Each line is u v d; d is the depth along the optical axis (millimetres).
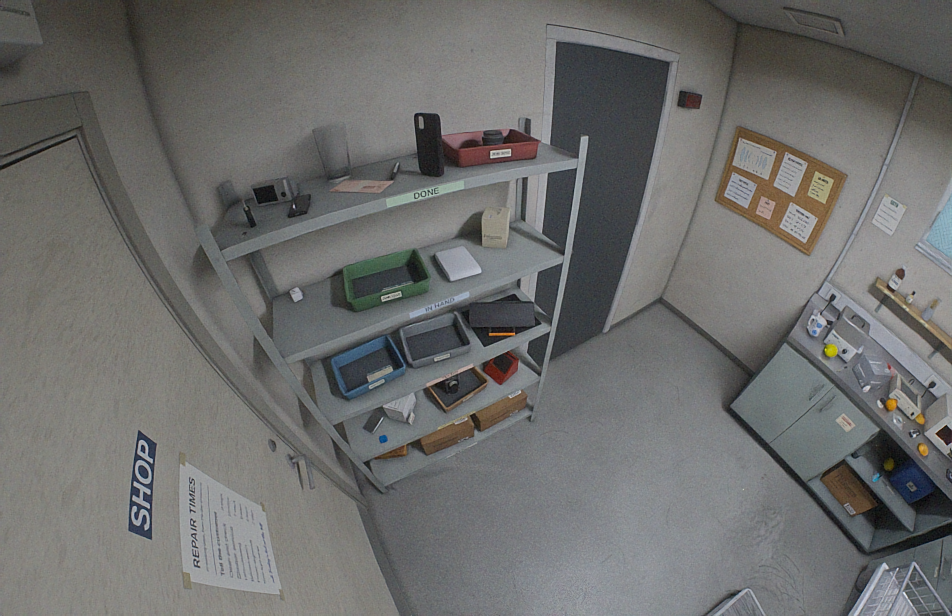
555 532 1426
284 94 681
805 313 1391
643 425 1871
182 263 609
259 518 524
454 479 1686
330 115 779
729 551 1159
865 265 1077
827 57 861
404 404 1388
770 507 1277
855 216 1071
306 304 966
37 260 176
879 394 881
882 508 865
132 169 424
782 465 1458
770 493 1344
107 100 318
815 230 1336
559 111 1141
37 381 149
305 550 638
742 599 857
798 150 1278
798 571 914
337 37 657
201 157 651
